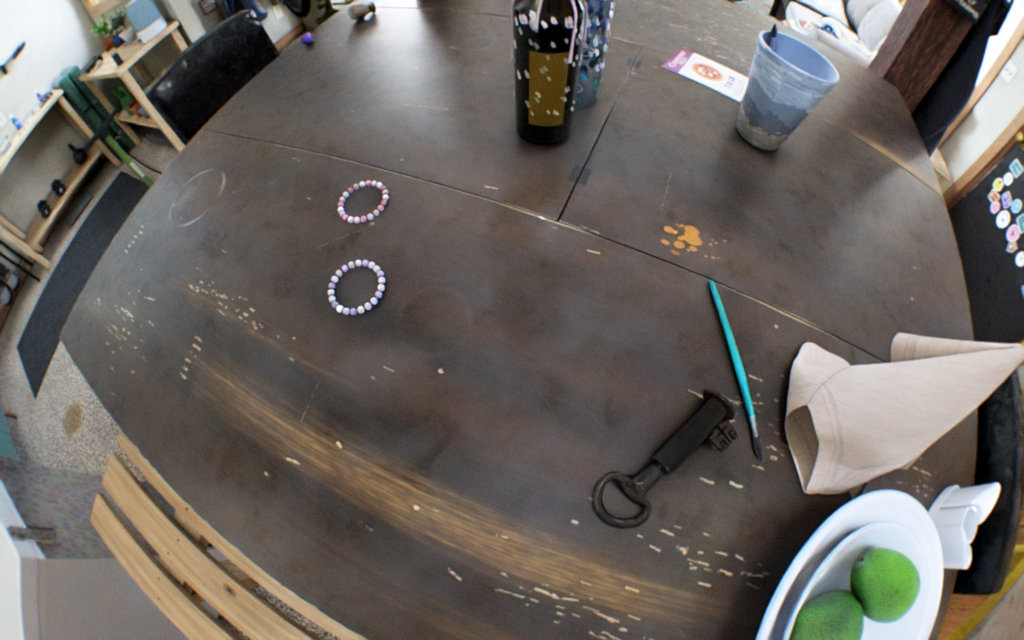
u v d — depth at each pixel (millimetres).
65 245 1676
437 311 377
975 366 147
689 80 529
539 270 391
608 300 377
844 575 245
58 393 1248
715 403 307
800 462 304
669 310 371
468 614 269
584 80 439
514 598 274
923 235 413
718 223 413
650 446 321
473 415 337
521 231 411
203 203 455
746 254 396
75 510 580
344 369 355
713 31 614
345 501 307
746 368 345
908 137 517
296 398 344
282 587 503
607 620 263
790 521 284
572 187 434
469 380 349
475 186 437
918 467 285
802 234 407
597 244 402
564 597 273
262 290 393
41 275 1594
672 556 282
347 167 460
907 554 211
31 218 1525
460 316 374
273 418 337
